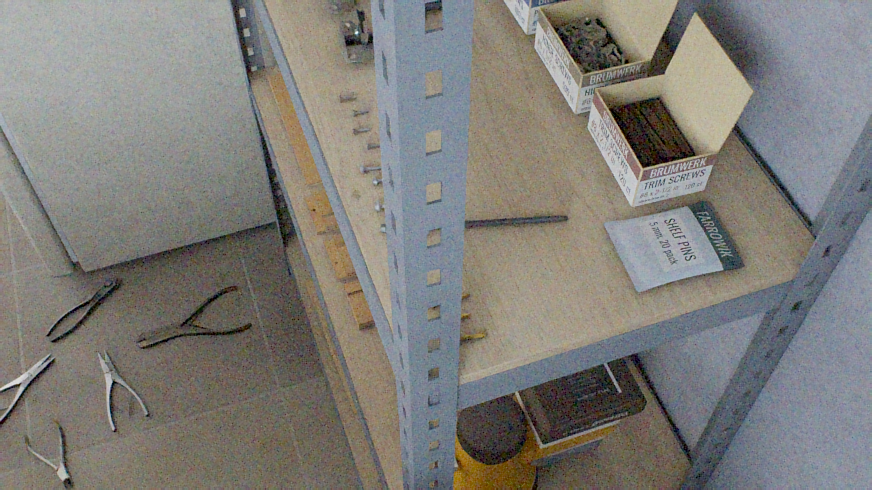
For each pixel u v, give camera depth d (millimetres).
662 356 1099
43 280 1884
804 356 808
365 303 1201
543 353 670
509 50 864
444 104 430
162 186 1739
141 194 1737
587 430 971
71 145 1591
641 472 1073
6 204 2007
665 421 1113
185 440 1669
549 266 713
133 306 1845
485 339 673
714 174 770
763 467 934
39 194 1667
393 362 697
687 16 840
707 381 1002
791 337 805
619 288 700
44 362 1763
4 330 1811
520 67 850
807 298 751
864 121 654
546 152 785
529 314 686
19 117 1511
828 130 694
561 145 790
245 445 1663
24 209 1667
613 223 731
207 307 1843
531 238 729
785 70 724
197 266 1905
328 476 1627
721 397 964
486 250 722
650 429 1106
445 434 714
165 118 1616
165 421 1692
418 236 503
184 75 1559
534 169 773
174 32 1487
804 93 709
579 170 773
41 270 1899
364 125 805
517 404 969
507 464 979
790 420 860
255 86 1467
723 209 747
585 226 737
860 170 616
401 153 446
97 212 1734
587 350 690
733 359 933
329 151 786
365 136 797
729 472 1012
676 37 868
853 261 708
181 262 1911
